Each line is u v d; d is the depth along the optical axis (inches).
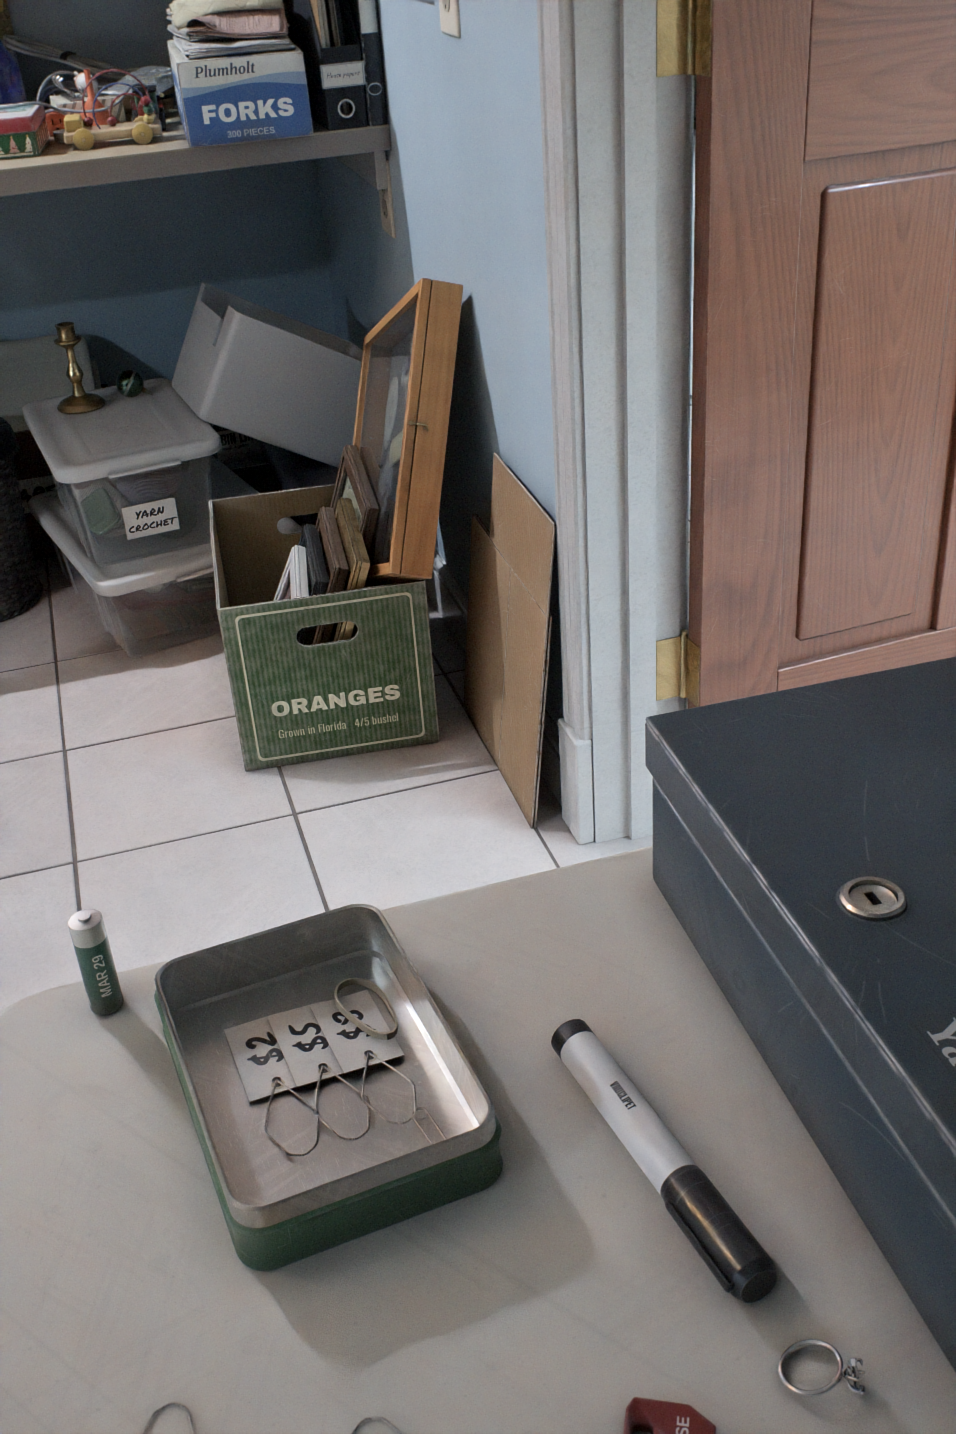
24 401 110.53
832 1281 19.21
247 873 76.38
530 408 72.20
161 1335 19.16
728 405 64.47
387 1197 20.18
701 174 59.67
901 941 19.68
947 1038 18.04
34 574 106.79
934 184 62.89
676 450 66.64
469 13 68.79
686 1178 19.97
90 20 105.34
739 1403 17.81
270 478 117.26
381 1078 22.78
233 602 97.12
